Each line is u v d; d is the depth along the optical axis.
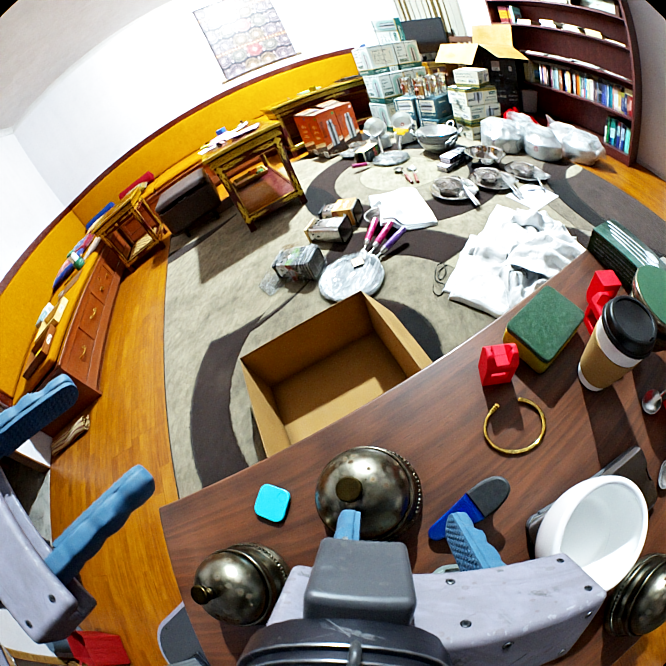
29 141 1.513
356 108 2.745
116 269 2.203
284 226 1.695
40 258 1.791
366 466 0.209
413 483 0.215
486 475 0.230
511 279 0.864
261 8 1.770
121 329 1.754
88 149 2.194
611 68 0.668
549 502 0.190
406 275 1.152
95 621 0.560
